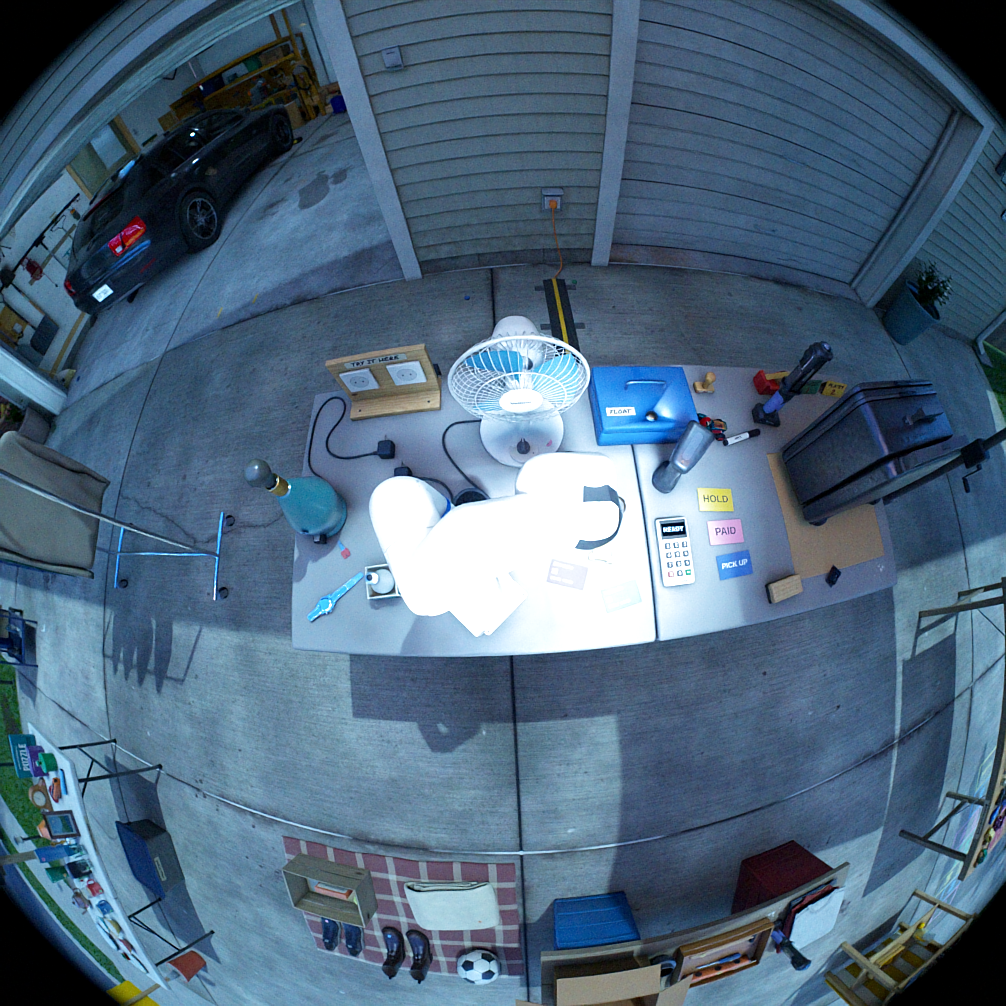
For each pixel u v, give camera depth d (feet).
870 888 2.365
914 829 2.628
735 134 3.969
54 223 5.153
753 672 4.531
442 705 4.778
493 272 7.067
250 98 12.591
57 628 5.392
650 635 2.641
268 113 9.352
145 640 5.237
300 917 3.465
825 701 4.191
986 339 5.974
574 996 1.608
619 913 3.064
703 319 6.413
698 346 6.213
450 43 2.566
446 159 4.632
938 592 4.312
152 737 4.606
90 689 4.885
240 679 4.984
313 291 7.438
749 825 3.719
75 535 3.050
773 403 2.789
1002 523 4.318
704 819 3.888
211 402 6.739
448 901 3.505
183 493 6.117
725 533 2.809
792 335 6.242
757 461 2.975
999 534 4.265
